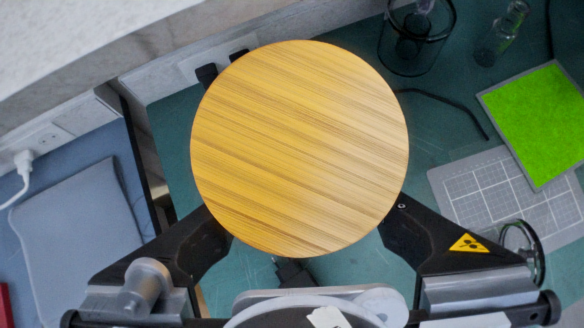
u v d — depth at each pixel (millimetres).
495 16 576
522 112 520
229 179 168
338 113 163
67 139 552
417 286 123
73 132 549
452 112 534
